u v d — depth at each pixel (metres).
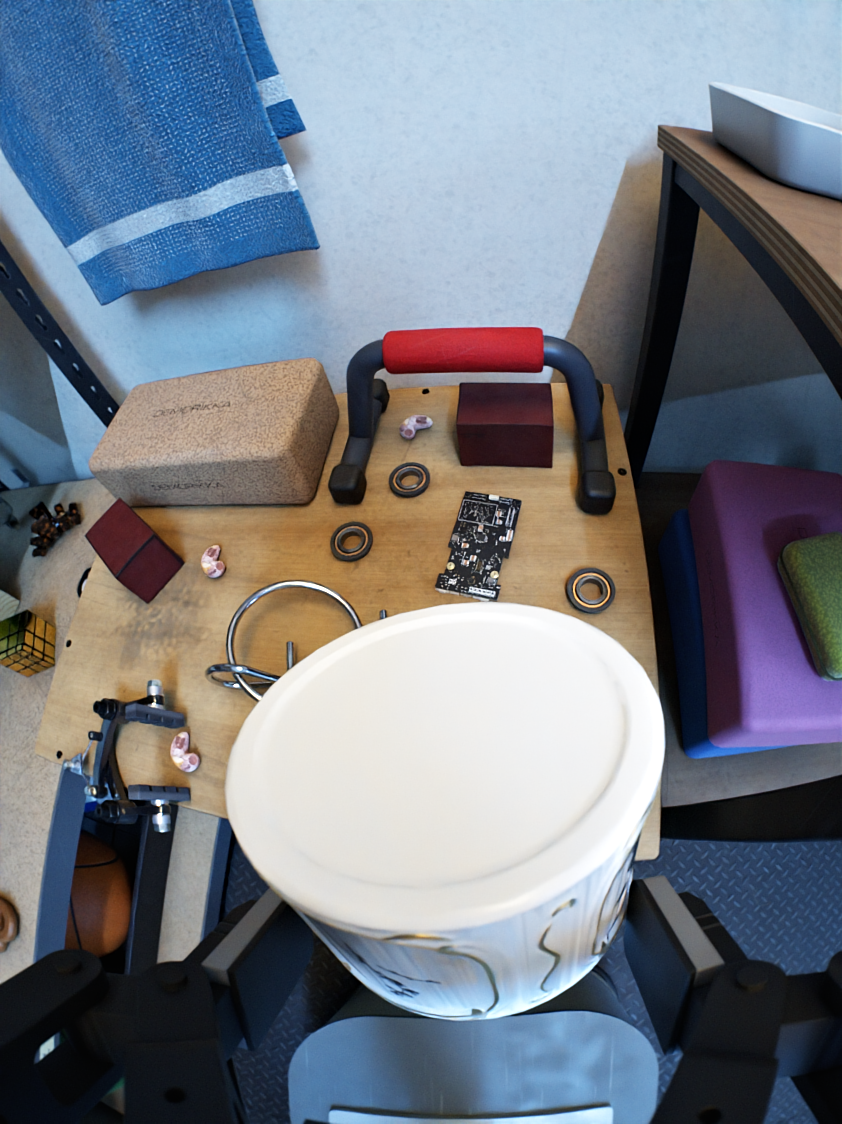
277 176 0.274
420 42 0.222
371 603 0.365
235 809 0.071
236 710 0.342
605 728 0.071
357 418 0.399
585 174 0.299
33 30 0.136
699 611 0.372
